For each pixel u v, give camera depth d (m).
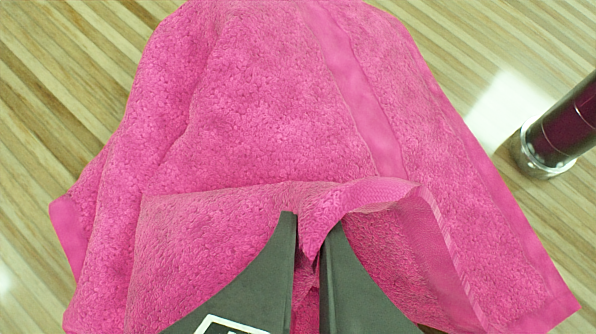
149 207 0.173
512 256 0.212
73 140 0.220
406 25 0.263
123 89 0.232
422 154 0.214
